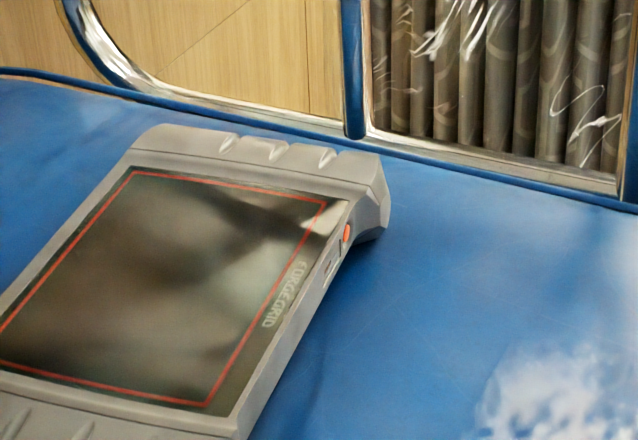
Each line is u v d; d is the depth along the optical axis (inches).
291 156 21.19
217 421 15.95
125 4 47.01
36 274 18.74
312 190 20.41
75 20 29.16
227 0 54.10
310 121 27.87
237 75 56.60
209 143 21.64
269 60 59.19
